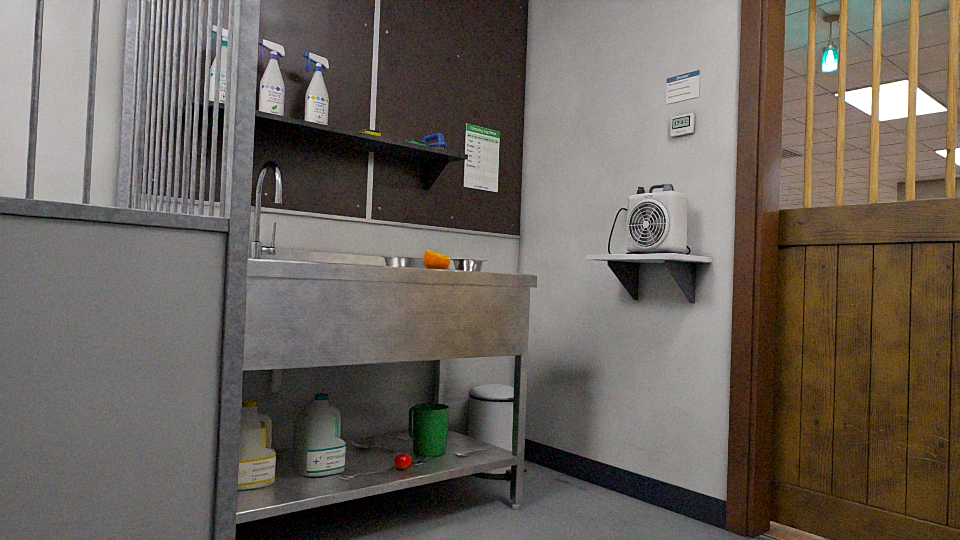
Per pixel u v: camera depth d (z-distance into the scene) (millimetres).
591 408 2719
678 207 2247
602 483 2649
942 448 1879
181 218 1055
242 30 1112
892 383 1987
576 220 2833
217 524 1092
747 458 2155
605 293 2686
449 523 2176
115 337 998
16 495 918
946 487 1867
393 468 2129
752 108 2195
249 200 1123
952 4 1907
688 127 2387
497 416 2692
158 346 1038
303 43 2381
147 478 1029
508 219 3068
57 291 948
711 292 2303
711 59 2344
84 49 1930
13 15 1817
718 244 2290
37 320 932
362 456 2260
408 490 2505
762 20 2193
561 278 2890
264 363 1700
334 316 1833
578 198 2830
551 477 2750
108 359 992
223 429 1097
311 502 1808
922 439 1919
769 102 2193
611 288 2663
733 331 2214
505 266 3065
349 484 1945
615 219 2472
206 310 1086
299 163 2375
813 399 2170
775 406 2270
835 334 2125
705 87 2359
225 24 2196
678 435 2384
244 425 1863
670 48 2486
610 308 2662
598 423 2685
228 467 1103
